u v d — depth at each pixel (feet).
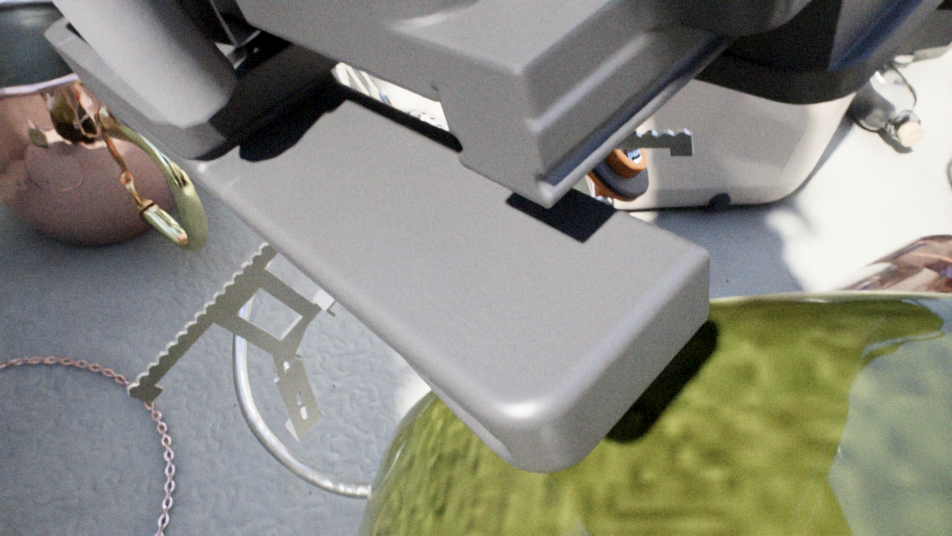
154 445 0.850
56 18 1.001
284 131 0.226
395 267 0.167
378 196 0.188
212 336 0.972
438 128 0.205
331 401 0.918
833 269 1.201
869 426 0.230
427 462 0.344
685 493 0.236
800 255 1.218
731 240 1.228
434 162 0.193
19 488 0.797
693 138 1.100
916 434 0.224
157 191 1.034
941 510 0.206
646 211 1.261
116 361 0.929
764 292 1.144
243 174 0.214
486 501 0.287
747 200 1.250
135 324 0.974
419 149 0.199
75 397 0.885
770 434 0.239
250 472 0.838
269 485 0.829
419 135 0.204
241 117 0.222
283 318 1.007
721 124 1.086
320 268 0.174
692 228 1.240
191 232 0.959
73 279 1.019
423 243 0.170
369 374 0.954
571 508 0.256
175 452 0.847
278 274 1.066
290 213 0.193
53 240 1.068
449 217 0.174
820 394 0.243
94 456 0.833
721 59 0.170
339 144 0.212
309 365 0.955
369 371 0.958
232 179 0.213
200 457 0.845
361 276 0.167
